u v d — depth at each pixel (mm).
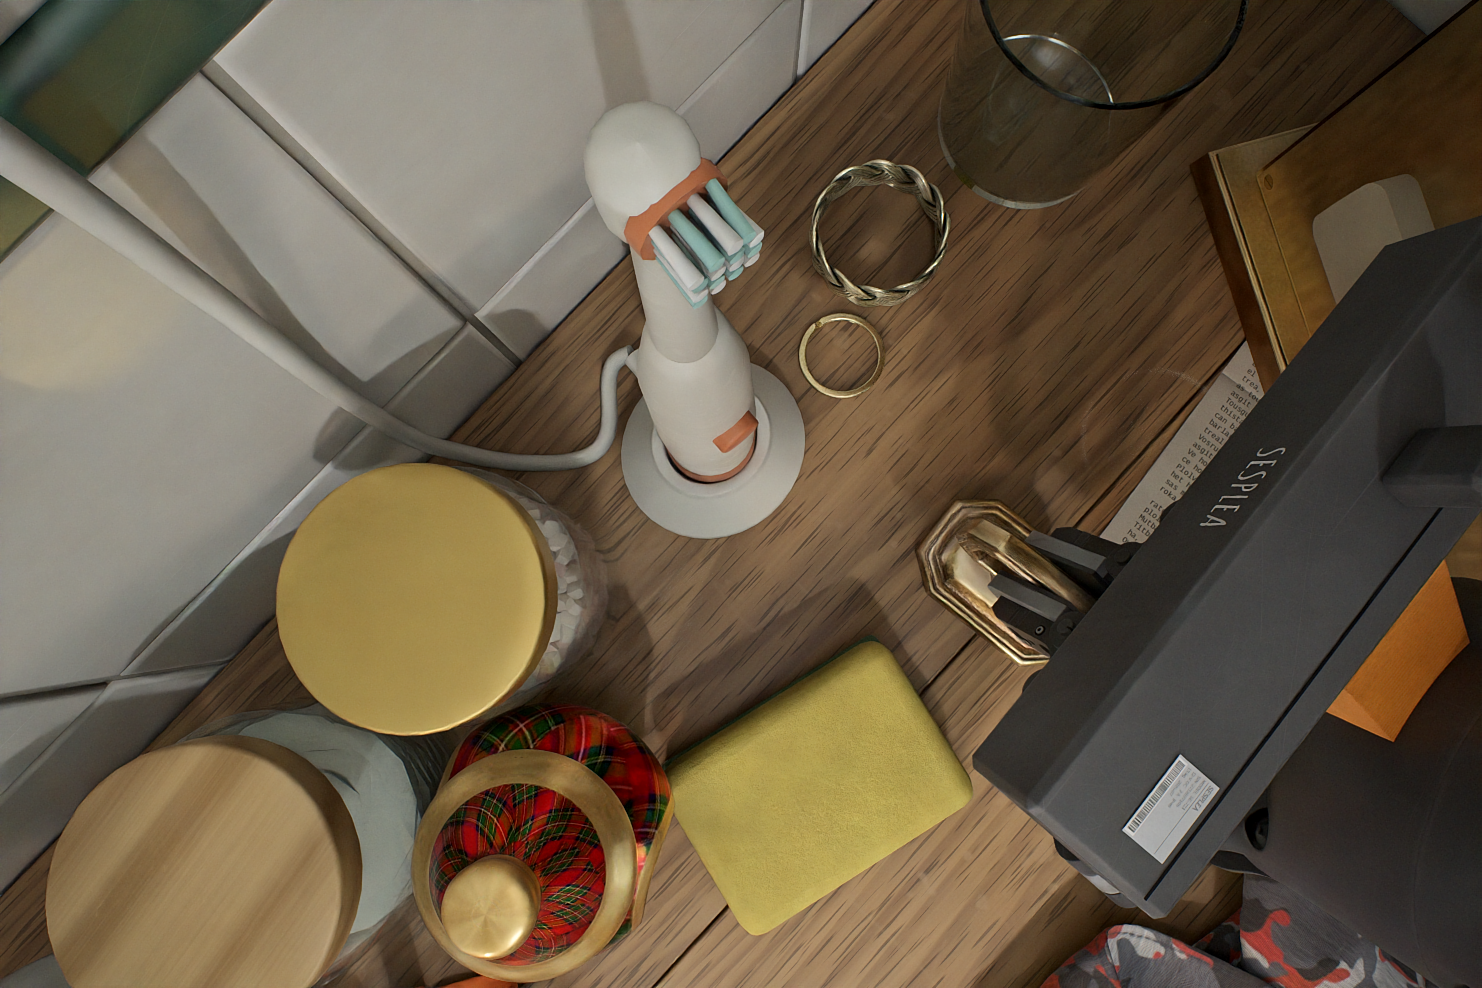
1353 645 154
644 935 346
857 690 322
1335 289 312
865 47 374
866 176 359
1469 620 177
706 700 353
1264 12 376
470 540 238
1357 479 154
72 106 136
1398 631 160
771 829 318
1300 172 328
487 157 241
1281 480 153
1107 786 149
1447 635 168
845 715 321
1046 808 147
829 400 362
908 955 345
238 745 245
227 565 296
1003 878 347
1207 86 373
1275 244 351
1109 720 149
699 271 112
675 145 108
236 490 266
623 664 354
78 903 239
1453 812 159
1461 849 157
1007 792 156
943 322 365
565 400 362
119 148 149
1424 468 147
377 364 276
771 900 316
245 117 170
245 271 200
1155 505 358
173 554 264
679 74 291
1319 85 373
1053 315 365
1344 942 321
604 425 354
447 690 235
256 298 209
